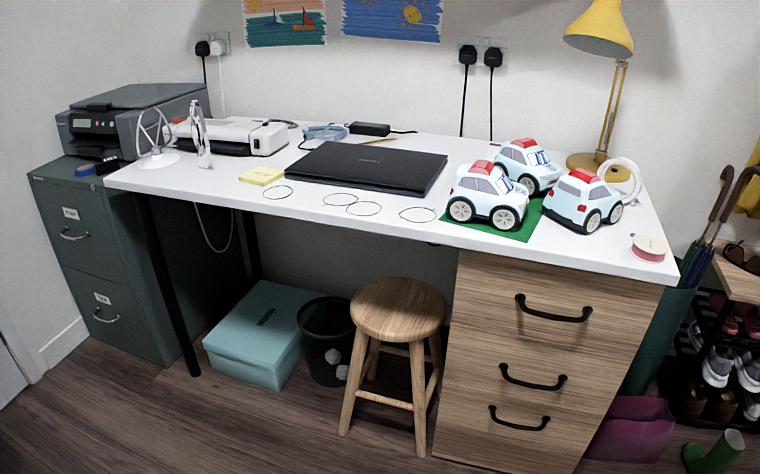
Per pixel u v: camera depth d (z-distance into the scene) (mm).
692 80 1010
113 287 1307
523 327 863
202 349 1548
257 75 1420
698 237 1214
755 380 1044
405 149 1167
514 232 796
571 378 890
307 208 868
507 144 947
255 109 1489
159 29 1437
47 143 1266
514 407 985
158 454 1157
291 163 1076
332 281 1767
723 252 1080
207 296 1618
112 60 1439
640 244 725
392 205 883
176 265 1424
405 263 1618
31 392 1289
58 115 1223
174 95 1279
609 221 816
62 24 1190
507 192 786
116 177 1021
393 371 1489
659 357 1234
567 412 943
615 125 1148
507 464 1106
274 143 1113
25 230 1246
